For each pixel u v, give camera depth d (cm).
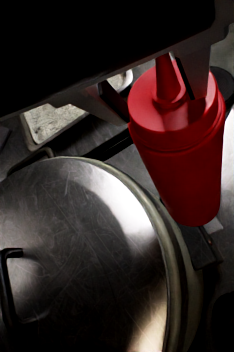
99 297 35.0
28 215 42.4
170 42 5.7
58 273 37.3
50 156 52.4
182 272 36.3
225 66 154.9
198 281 47.5
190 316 39.9
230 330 44.0
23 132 76.1
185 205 22.4
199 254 44.6
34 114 79.6
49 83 6.2
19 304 38.4
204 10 5.0
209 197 22.1
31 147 73.7
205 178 18.5
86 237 37.6
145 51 5.8
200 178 18.1
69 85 6.5
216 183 21.0
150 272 34.2
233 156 59.2
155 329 32.8
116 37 5.2
